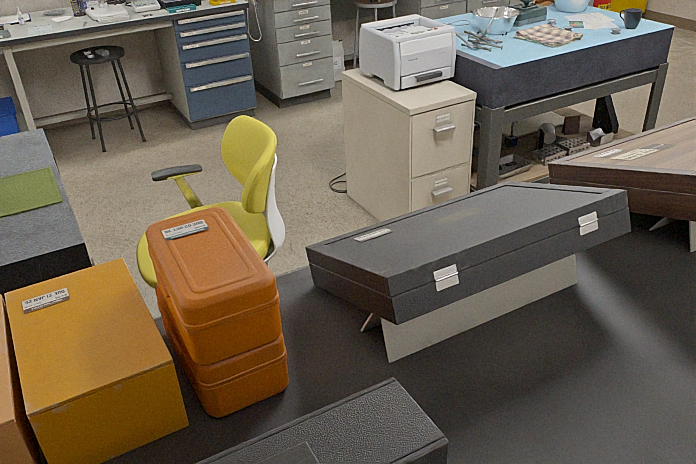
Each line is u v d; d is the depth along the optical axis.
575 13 3.771
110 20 4.132
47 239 1.686
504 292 0.606
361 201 3.690
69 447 0.463
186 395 0.539
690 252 0.684
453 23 3.696
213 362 0.483
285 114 4.987
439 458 0.336
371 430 0.341
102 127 4.920
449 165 3.219
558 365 0.550
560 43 3.218
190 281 0.474
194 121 4.736
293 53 4.845
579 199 0.611
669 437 0.482
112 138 4.728
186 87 4.573
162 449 0.492
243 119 2.469
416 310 0.517
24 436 0.450
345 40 5.827
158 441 0.499
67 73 4.829
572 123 3.884
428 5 5.227
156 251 0.515
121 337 0.497
